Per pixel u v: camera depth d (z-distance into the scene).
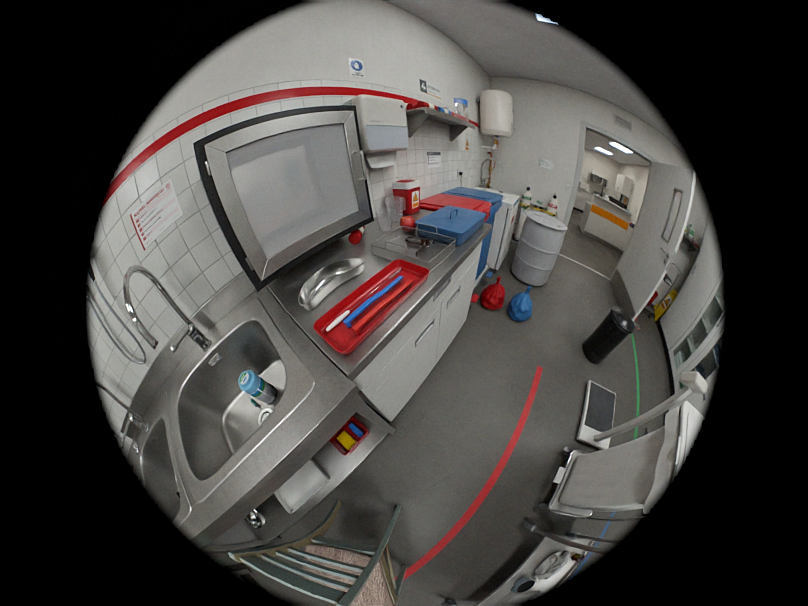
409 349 0.685
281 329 0.456
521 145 1.625
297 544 0.199
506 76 0.926
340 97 0.457
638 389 0.693
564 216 1.863
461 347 1.375
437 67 0.624
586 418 0.738
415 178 1.108
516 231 2.420
